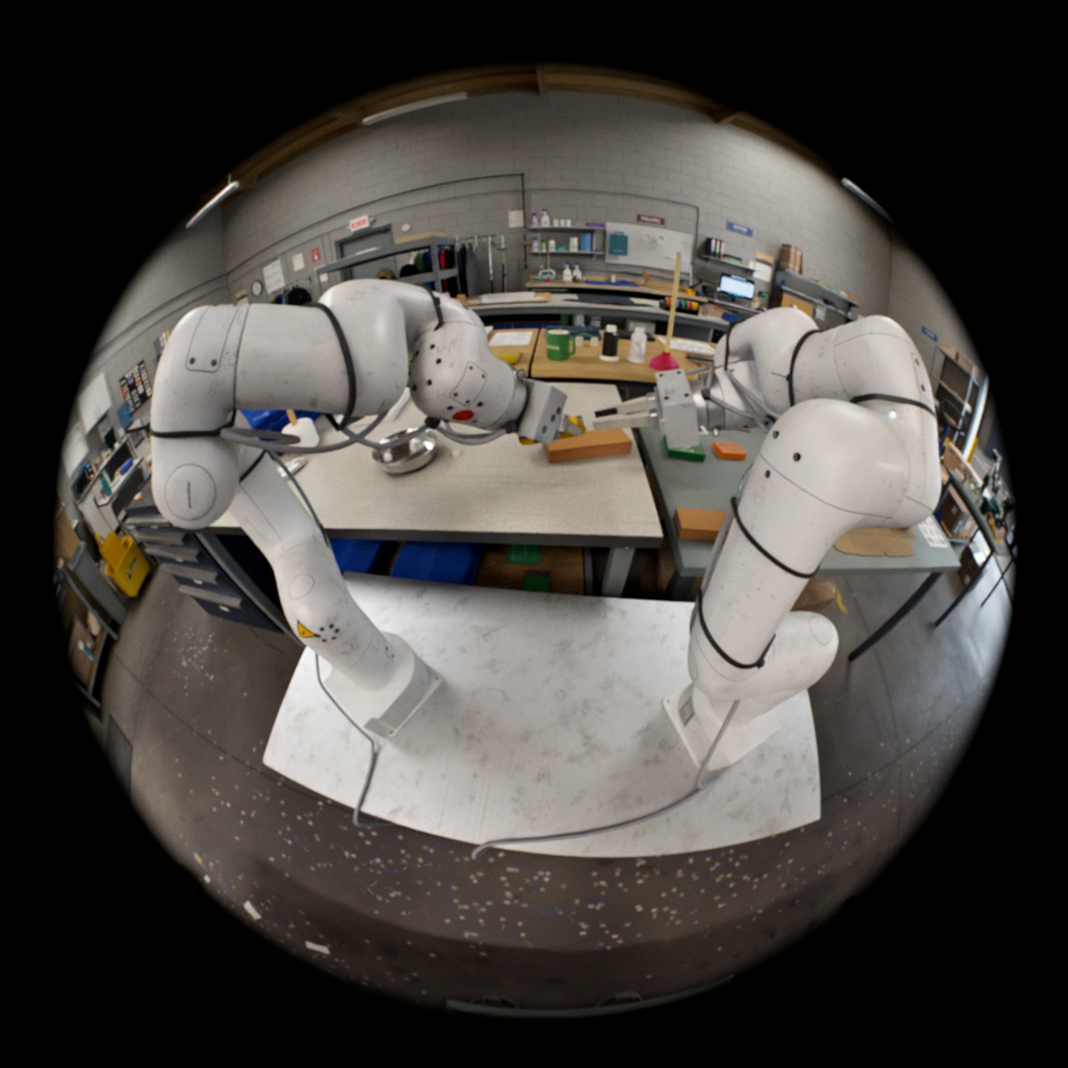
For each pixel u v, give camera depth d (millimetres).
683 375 384
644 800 374
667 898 626
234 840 603
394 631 573
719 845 307
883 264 1975
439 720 466
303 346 163
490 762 423
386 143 1992
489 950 510
